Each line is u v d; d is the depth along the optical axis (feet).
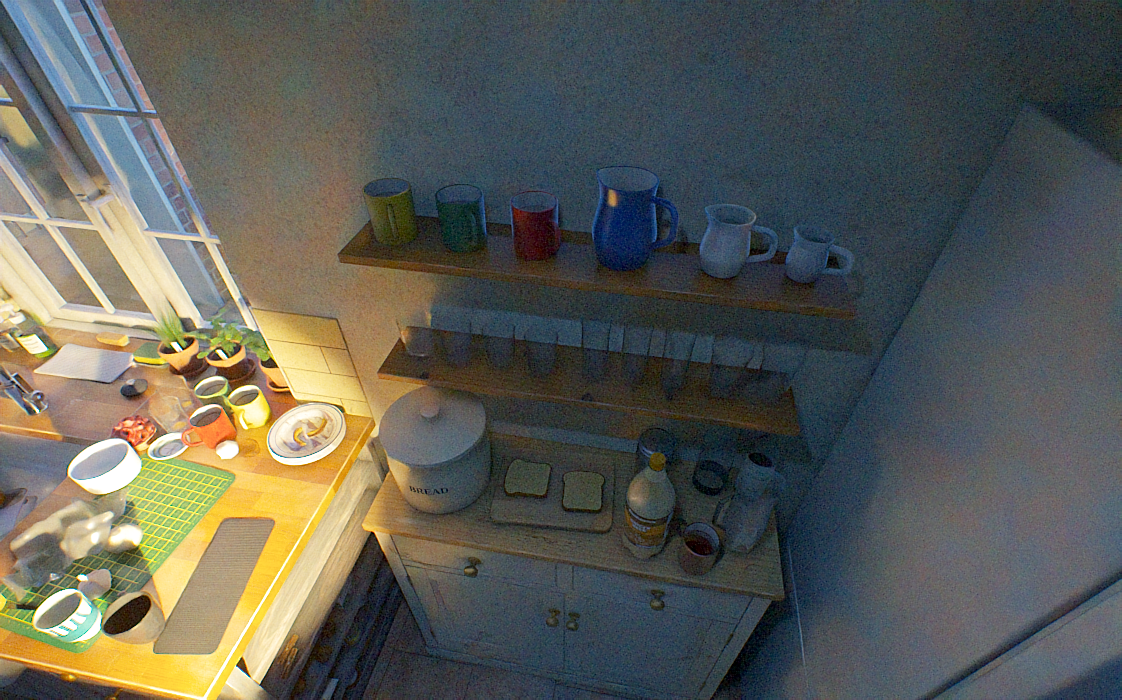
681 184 3.070
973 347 2.577
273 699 4.231
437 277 3.831
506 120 2.994
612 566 3.988
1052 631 1.968
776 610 5.018
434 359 3.914
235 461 4.676
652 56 2.658
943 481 2.681
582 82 2.794
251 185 3.574
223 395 4.886
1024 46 2.382
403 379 3.796
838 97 2.640
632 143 2.961
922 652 2.675
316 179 3.458
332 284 4.049
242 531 4.174
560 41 2.683
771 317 3.575
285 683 4.403
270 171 3.477
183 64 3.095
